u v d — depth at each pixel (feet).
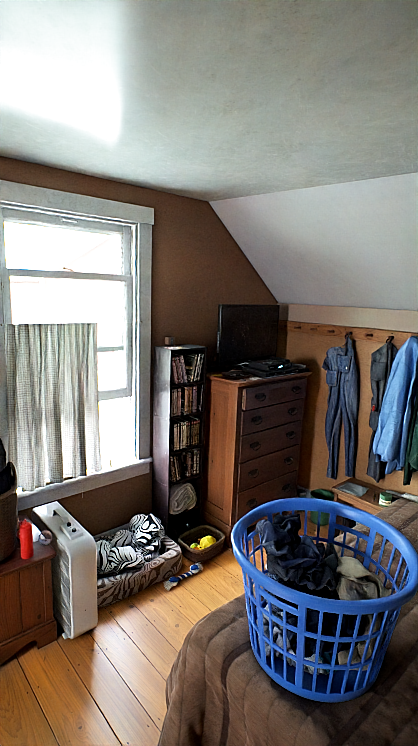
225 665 4.368
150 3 3.066
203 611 7.849
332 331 10.599
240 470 9.560
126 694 6.189
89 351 8.287
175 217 9.220
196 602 8.070
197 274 9.889
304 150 6.055
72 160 6.939
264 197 8.846
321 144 5.791
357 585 4.346
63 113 5.070
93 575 6.972
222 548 9.805
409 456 8.958
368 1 2.963
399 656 4.481
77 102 4.754
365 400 10.264
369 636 3.692
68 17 3.260
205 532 10.064
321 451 11.385
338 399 10.627
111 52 3.722
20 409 7.569
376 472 9.861
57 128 5.558
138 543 8.934
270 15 3.150
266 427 9.910
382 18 3.138
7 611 6.500
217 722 4.553
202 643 4.630
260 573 3.801
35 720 5.770
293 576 4.336
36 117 5.220
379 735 3.654
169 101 4.644
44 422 8.096
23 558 6.585
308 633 3.702
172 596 8.204
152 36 3.465
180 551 8.883
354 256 8.899
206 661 4.522
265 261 10.576
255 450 9.665
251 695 4.083
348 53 3.605
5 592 6.427
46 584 6.836
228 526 9.755
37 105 4.872
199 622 4.919
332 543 4.895
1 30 3.458
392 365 9.302
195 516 10.330
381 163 6.512
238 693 4.189
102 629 7.351
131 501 9.770
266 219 9.329
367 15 3.111
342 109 4.686
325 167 6.818
